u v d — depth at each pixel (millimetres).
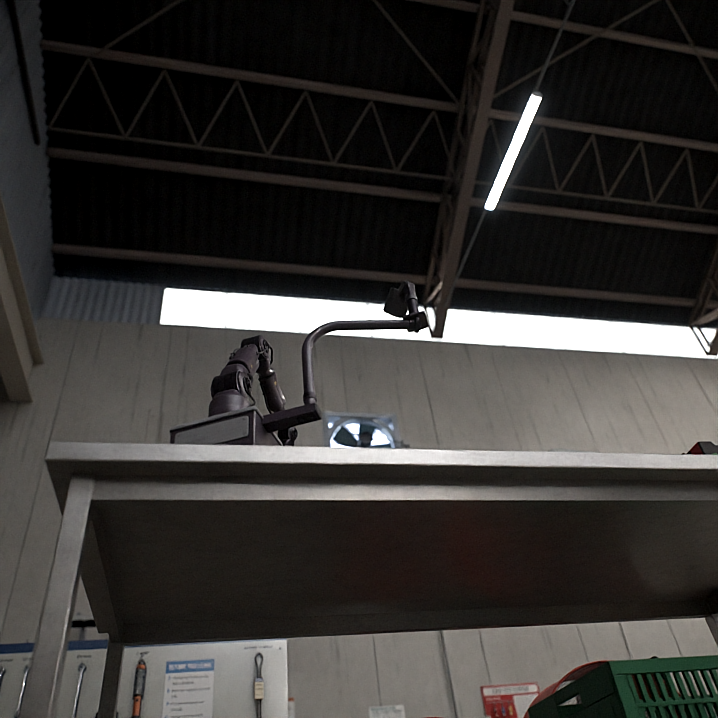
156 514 1277
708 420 9510
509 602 1936
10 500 6494
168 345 8256
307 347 1532
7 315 6261
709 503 1423
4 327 6363
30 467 6770
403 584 1723
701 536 1704
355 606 1810
